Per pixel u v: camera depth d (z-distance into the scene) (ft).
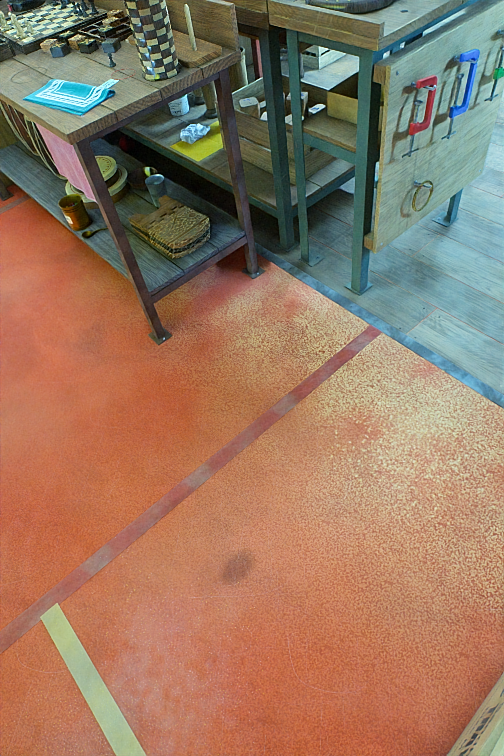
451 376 4.850
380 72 3.814
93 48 4.630
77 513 4.489
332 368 5.099
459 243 5.990
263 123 5.956
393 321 5.376
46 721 3.532
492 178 6.686
